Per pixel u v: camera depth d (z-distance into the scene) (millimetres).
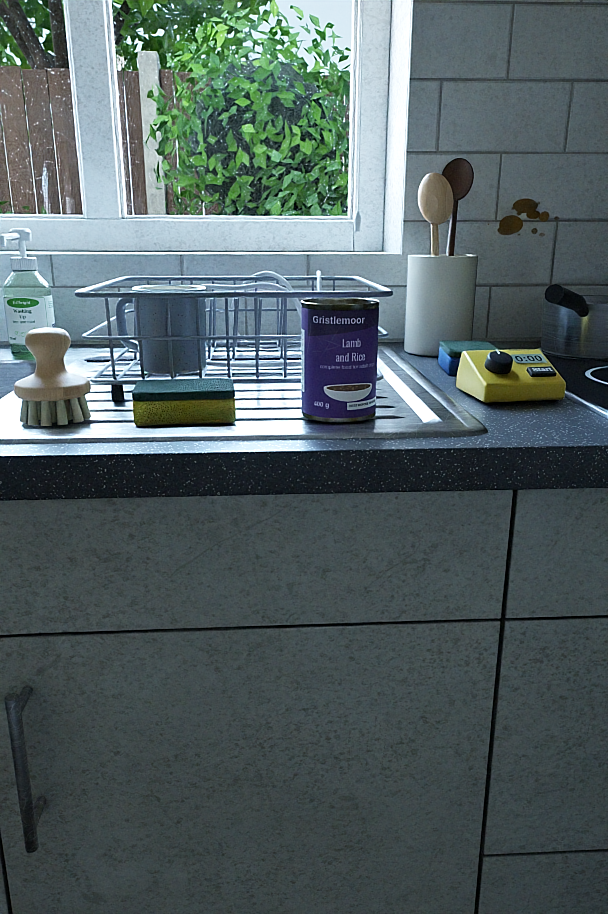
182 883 745
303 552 641
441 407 706
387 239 1239
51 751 687
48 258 1093
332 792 723
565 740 722
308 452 571
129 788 705
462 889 772
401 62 1099
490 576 660
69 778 697
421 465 580
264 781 713
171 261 1105
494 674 693
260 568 643
